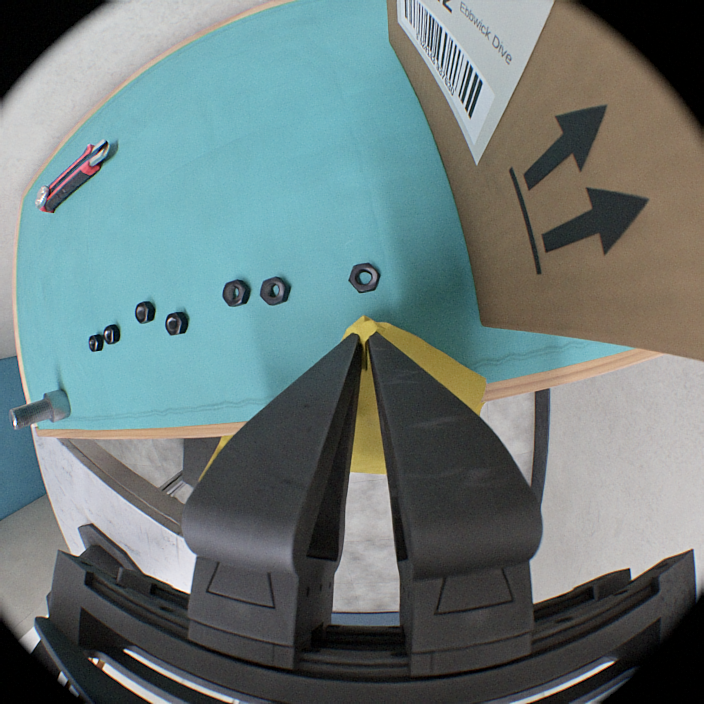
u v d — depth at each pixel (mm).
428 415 51
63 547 621
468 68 50
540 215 54
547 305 62
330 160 124
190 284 146
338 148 122
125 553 276
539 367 124
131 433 174
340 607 1096
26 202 173
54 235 165
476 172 82
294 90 118
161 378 159
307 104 119
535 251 61
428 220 122
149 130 135
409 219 123
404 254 126
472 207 97
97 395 175
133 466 1151
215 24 110
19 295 190
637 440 334
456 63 54
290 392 64
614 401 414
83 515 291
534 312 70
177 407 160
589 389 509
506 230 75
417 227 123
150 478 1139
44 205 145
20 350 203
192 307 147
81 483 271
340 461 74
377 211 125
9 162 112
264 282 131
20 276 186
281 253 135
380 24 99
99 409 177
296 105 120
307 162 125
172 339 153
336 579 1058
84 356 172
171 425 163
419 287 128
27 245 177
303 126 122
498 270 90
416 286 128
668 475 232
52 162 156
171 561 257
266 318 141
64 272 166
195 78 123
